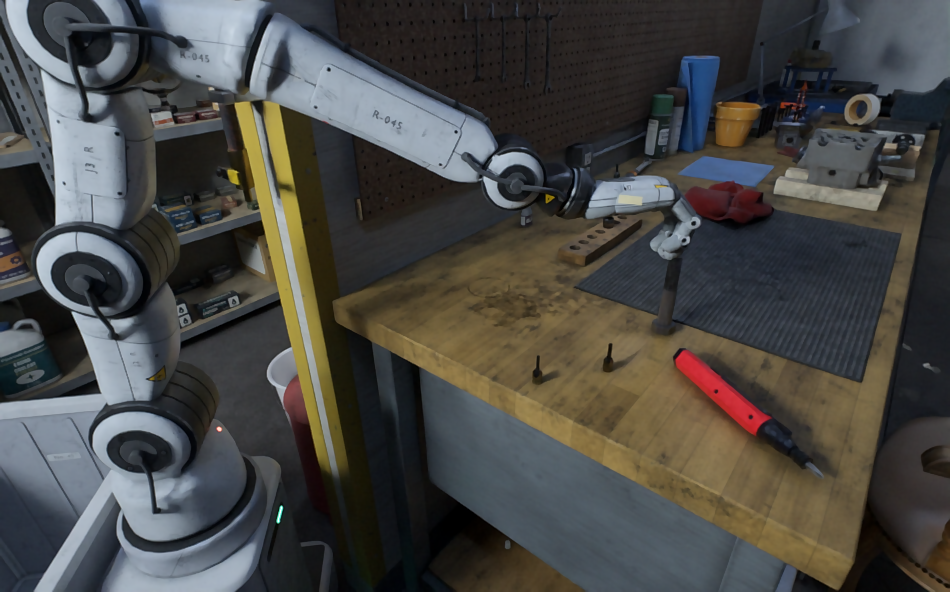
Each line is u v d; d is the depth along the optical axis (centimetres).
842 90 249.0
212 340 238.8
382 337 81.1
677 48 165.2
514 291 88.9
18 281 179.2
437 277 94.0
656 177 65.1
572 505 81.7
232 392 205.7
